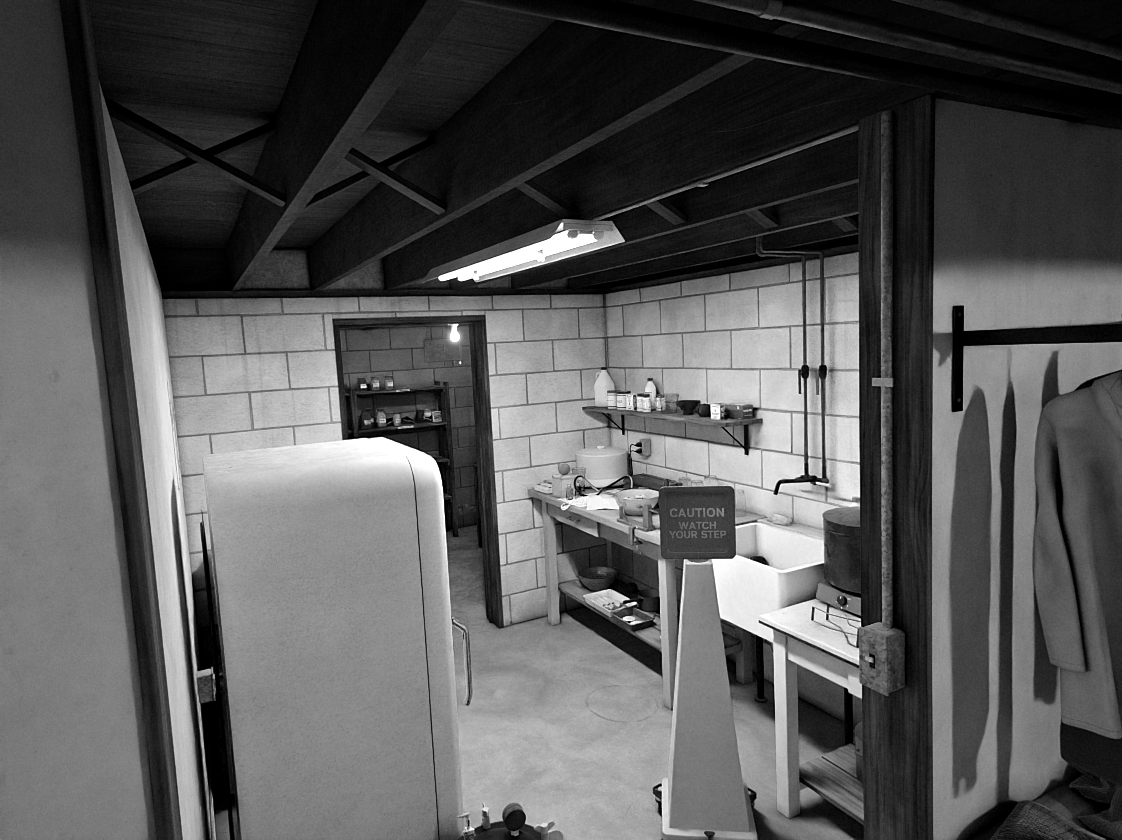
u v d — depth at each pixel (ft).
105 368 2.032
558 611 14.885
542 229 7.017
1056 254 4.331
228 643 5.953
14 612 2.001
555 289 15.022
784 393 11.088
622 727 10.813
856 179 5.614
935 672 4.042
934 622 4.008
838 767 8.873
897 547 4.037
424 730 6.789
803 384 10.493
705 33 2.541
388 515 6.480
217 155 5.601
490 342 14.314
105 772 2.132
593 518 12.429
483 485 14.823
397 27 2.724
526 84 4.687
